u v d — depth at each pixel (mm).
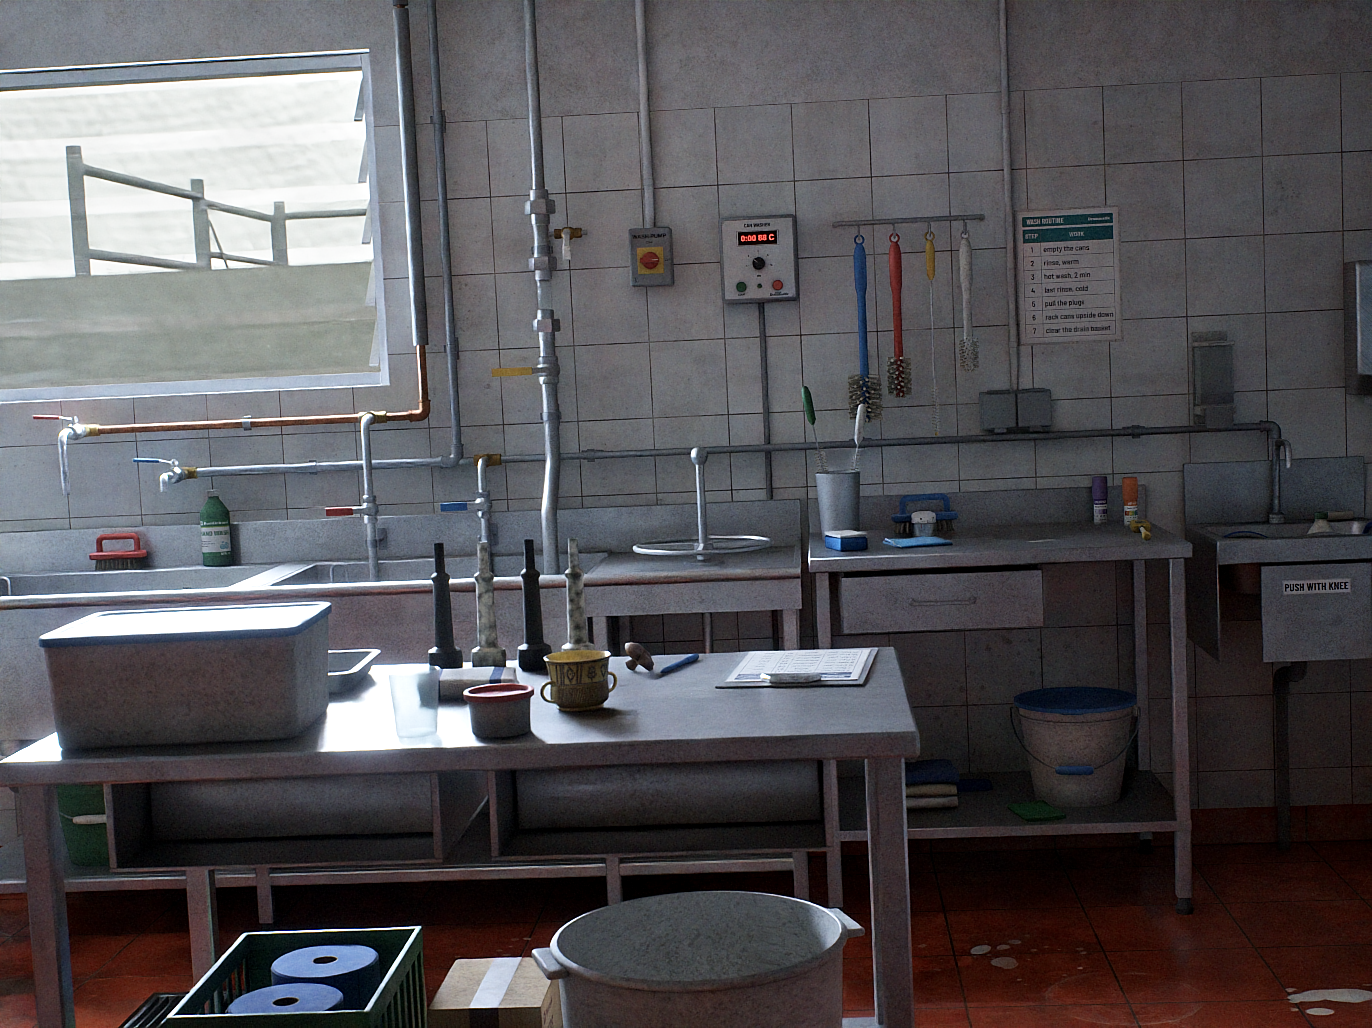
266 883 4514
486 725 2539
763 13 4829
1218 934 4229
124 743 2590
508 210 4915
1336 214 4789
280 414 5002
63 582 4978
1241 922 4306
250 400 5003
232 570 4947
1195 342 4792
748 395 4922
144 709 2583
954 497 4894
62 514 5063
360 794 2710
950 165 4836
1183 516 4883
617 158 4886
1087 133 4808
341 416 4944
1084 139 4809
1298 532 4778
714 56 4847
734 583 4365
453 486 4992
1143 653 4854
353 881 4503
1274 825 4943
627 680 2940
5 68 4961
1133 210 4818
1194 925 4301
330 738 2591
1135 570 4836
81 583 4975
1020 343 4862
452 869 4487
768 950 3043
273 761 2509
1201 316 4833
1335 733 4911
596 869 4464
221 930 4616
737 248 4804
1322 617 4477
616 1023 2684
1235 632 4902
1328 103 4765
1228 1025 3676
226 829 2727
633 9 4848
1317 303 4812
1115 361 4857
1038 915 4429
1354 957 4034
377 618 4424
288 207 5091
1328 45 4752
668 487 4957
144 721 2585
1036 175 4825
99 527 5060
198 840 2742
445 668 3078
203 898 3200
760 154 4863
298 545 5012
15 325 5167
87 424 5036
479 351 4954
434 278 4944
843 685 2801
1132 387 4860
